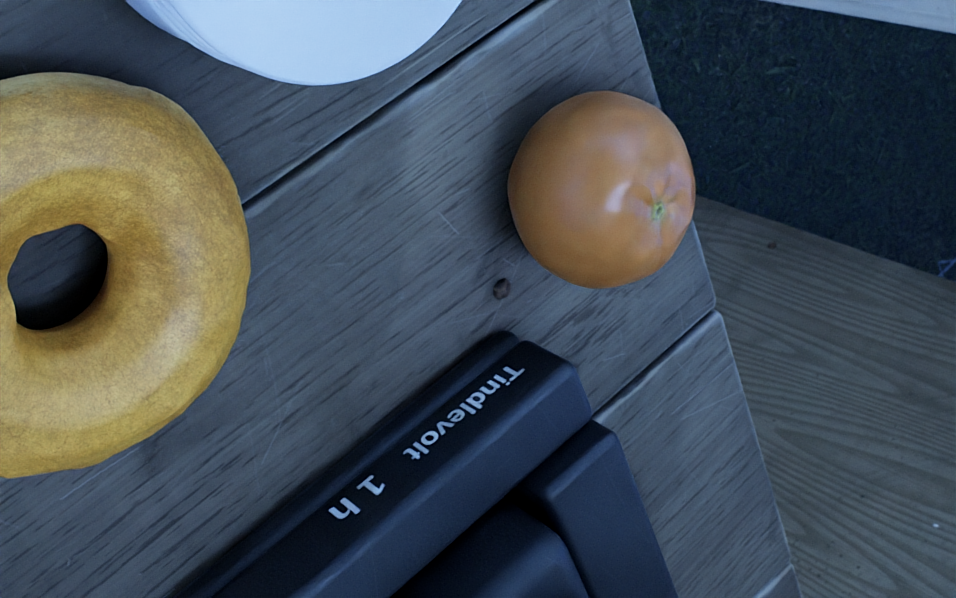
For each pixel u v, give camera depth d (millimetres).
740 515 574
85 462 332
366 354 418
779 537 599
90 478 370
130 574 387
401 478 403
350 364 415
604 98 407
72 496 368
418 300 425
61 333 328
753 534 585
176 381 334
